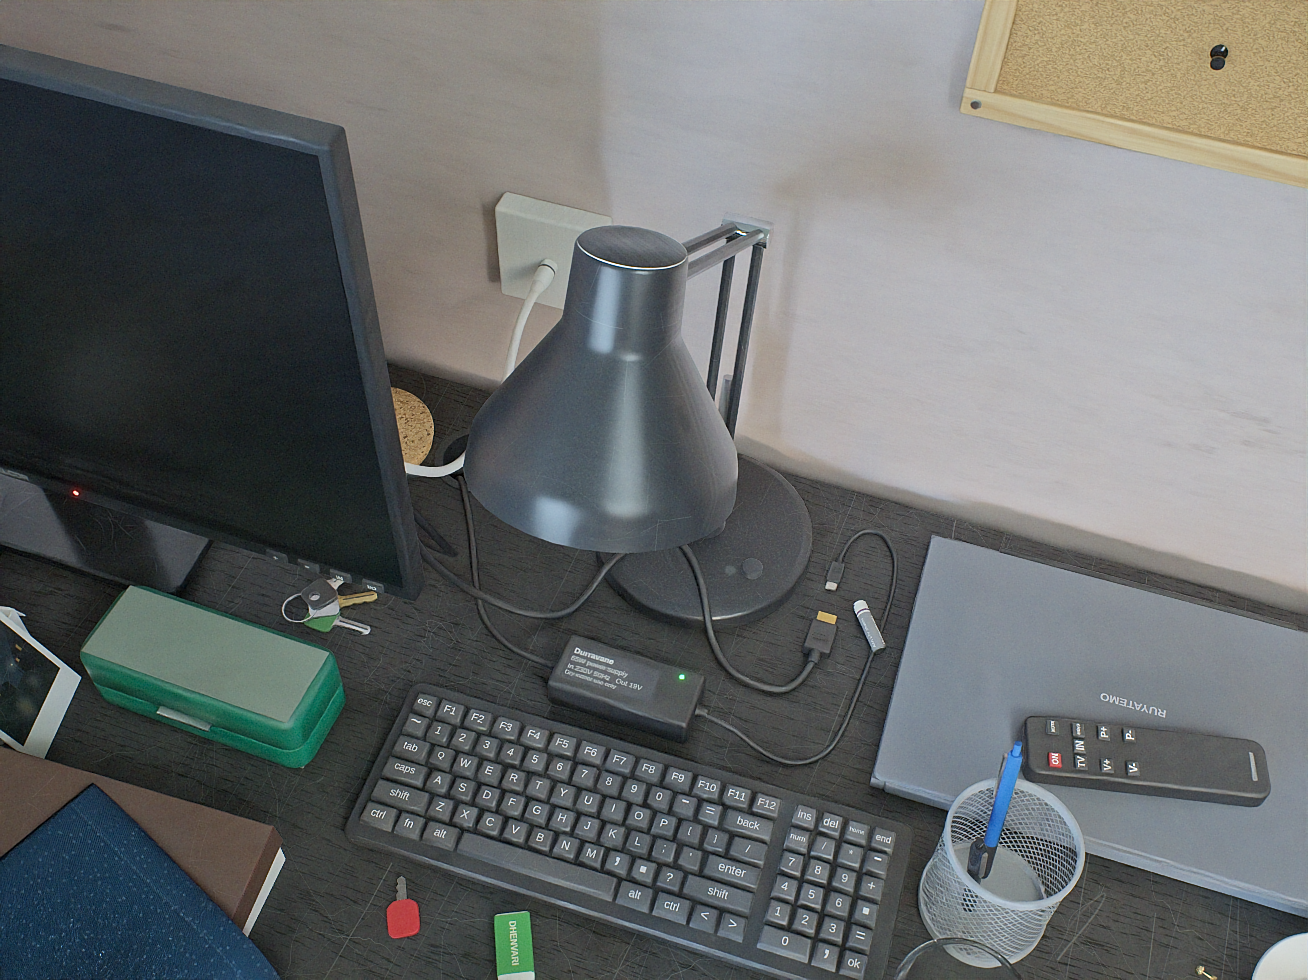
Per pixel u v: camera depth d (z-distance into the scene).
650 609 1.014
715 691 0.983
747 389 1.088
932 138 0.864
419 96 0.977
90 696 0.968
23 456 0.943
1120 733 0.924
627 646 1.005
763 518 1.059
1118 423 0.987
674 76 0.893
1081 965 0.864
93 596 1.021
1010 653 0.984
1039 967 0.862
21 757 0.875
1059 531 1.090
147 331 0.784
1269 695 0.968
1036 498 1.071
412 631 1.009
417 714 0.948
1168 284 0.886
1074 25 0.766
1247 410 0.940
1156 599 1.018
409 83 0.971
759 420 1.111
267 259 0.702
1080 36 0.769
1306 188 0.805
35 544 1.032
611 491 0.613
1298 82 0.748
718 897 0.867
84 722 0.955
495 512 0.634
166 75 1.044
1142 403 0.966
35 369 0.854
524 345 1.138
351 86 0.991
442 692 0.959
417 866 0.894
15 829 0.849
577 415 0.614
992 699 0.960
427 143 1.007
